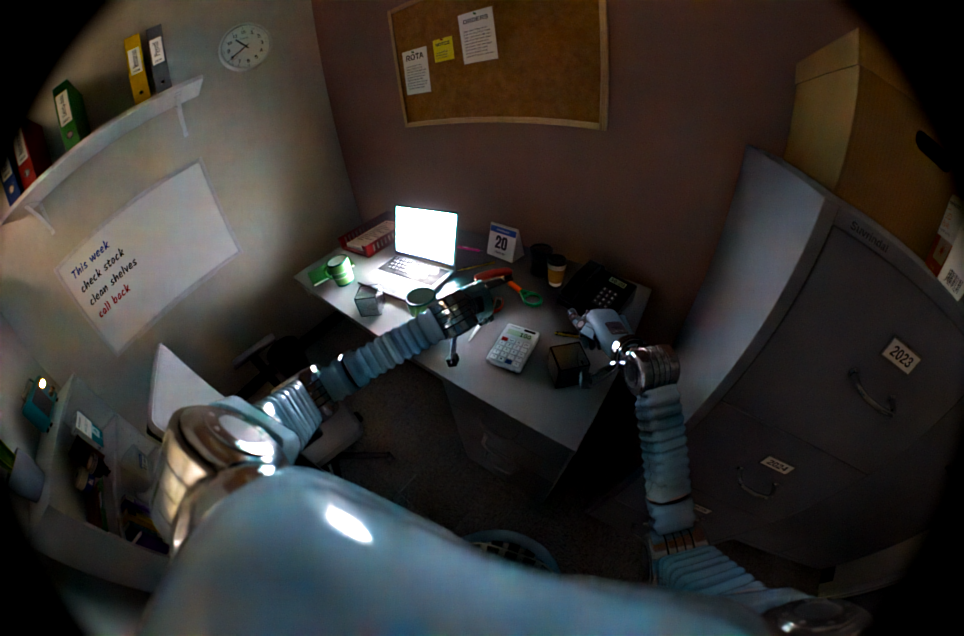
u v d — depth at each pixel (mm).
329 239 1760
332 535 59
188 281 1066
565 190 940
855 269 134
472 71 783
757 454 351
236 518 55
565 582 69
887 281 101
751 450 358
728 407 357
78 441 371
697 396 435
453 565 63
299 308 1770
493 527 1062
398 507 123
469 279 1064
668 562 220
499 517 1093
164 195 783
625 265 978
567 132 788
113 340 732
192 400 636
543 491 974
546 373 743
